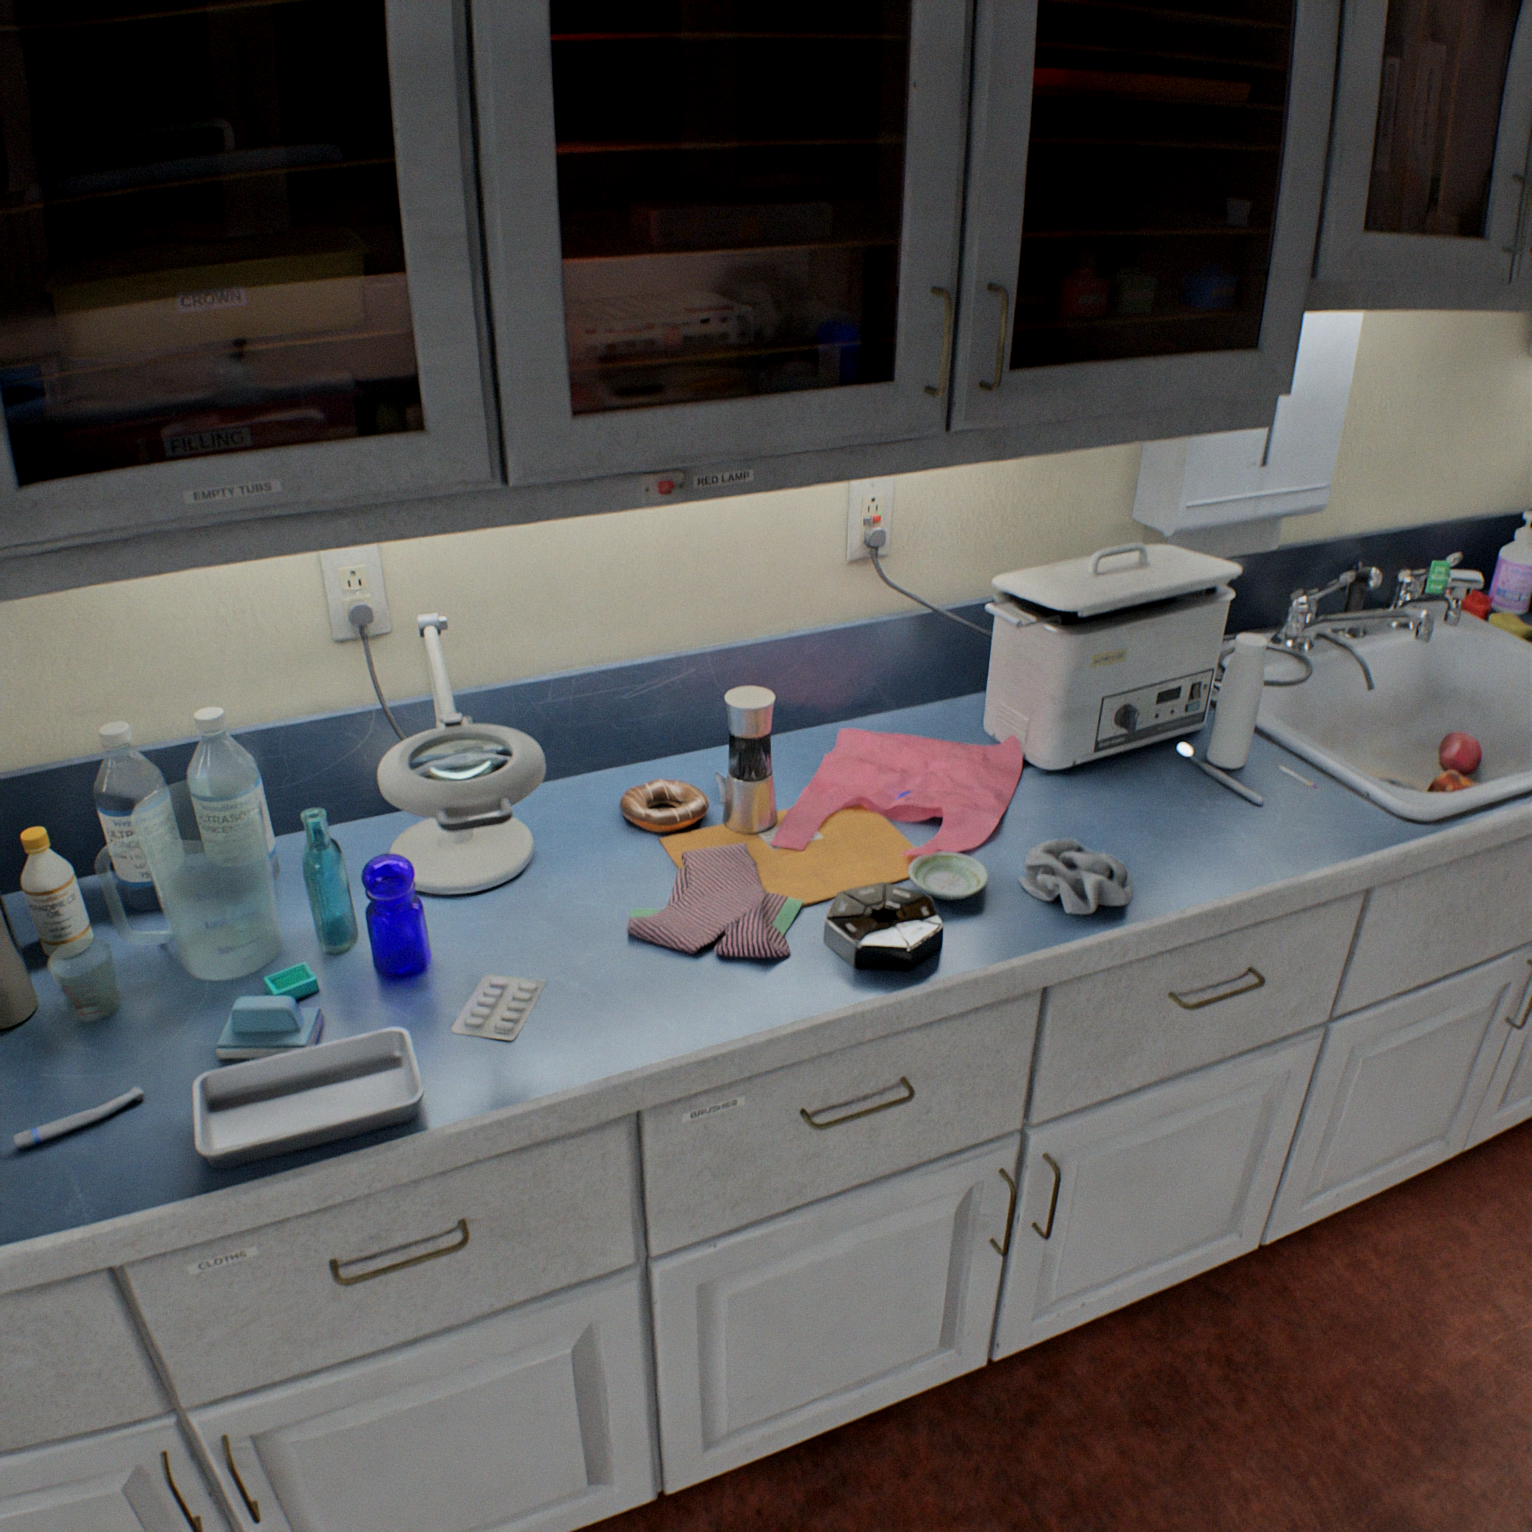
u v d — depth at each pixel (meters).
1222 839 1.667
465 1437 1.451
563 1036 1.333
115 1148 1.192
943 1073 1.490
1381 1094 1.953
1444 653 2.250
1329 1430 1.865
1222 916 1.540
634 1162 1.379
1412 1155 2.120
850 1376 1.714
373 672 1.604
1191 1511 1.764
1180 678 1.832
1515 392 2.253
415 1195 1.245
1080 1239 1.787
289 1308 1.248
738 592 1.796
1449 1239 2.174
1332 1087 1.876
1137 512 2.007
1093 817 1.713
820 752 1.869
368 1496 1.435
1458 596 2.001
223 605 1.518
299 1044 1.296
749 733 1.600
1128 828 1.689
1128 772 1.819
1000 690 1.844
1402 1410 1.885
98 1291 1.144
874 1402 1.769
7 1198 1.131
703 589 1.771
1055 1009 1.518
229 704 1.577
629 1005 1.375
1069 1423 1.894
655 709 1.808
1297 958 1.675
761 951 1.434
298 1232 1.208
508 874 1.570
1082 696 1.757
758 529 1.762
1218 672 2.072
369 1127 1.209
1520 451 2.333
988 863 1.616
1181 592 1.757
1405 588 2.205
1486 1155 2.343
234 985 1.404
